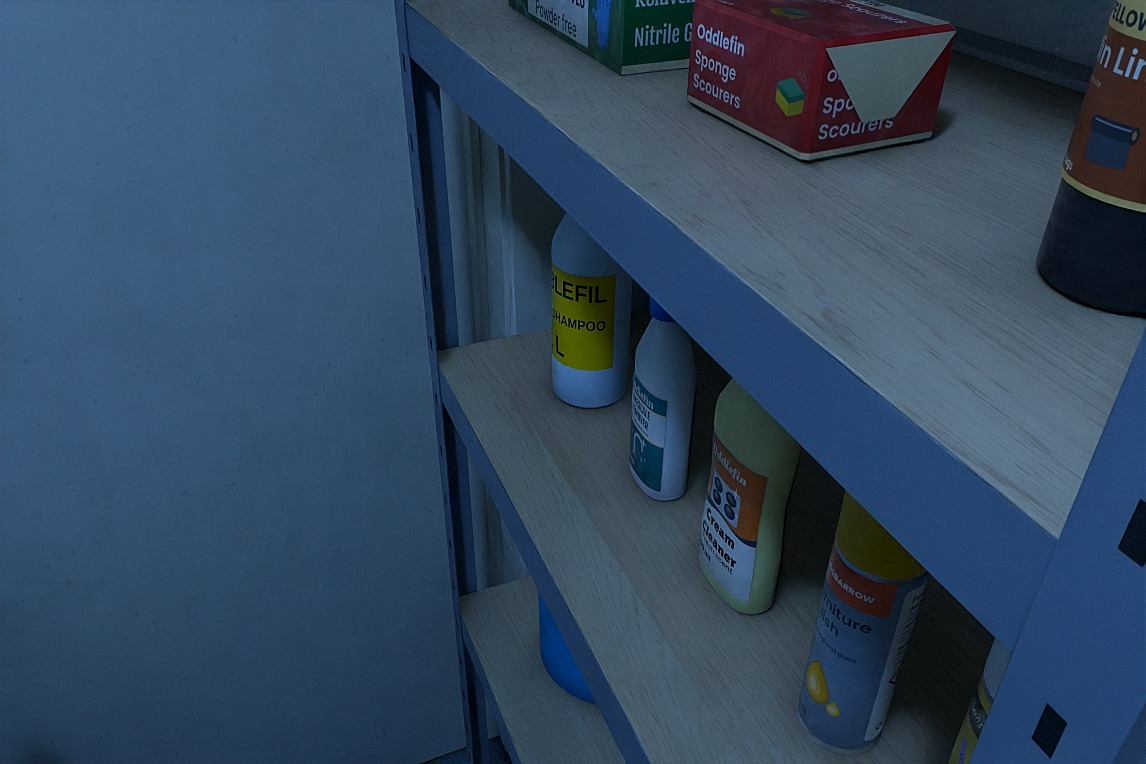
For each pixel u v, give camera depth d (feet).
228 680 4.539
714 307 1.306
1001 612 0.898
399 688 5.054
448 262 3.257
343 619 4.624
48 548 3.785
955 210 1.417
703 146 1.653
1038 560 0.840
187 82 3.082
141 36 2.963
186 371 3.612
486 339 3.958
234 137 3.229
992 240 1.328
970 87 1.960
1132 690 0.767
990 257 1.281
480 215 3.640
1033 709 0.877
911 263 1.265
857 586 1.778
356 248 3.617
